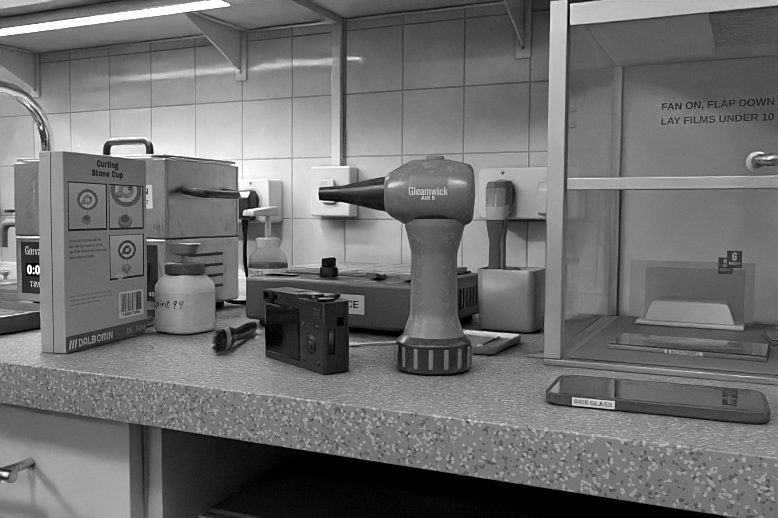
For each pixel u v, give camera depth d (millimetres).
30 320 911
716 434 499
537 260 1125
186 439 759
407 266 1029
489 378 664
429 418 544
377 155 1225
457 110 1165
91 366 705
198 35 1359
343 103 1245
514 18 1064
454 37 1161
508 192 953
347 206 1218
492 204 931
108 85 1453
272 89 1301
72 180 767
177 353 772
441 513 728
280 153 1300
